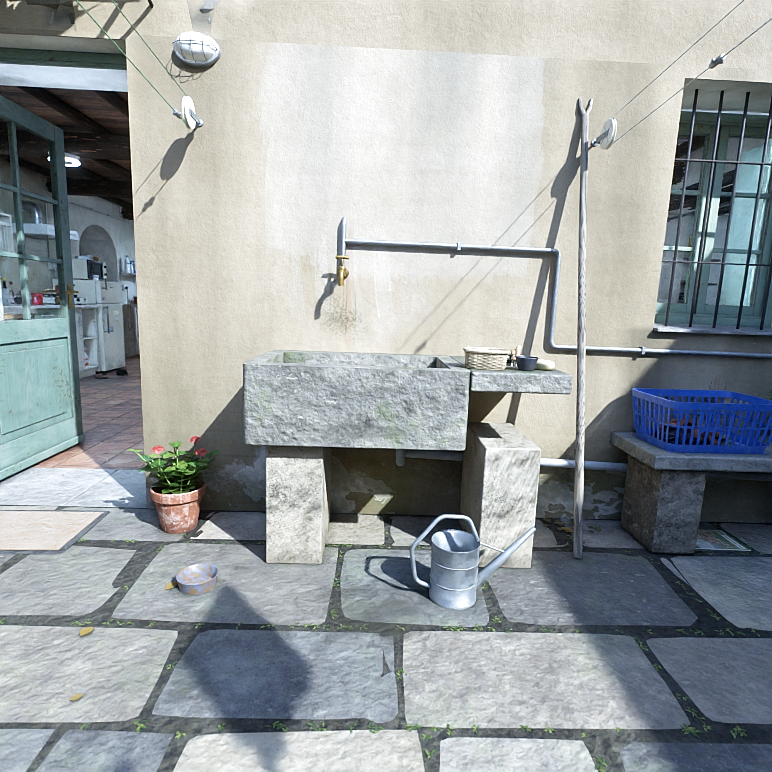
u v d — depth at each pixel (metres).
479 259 2.296
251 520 2.362
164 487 2.300
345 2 2.082
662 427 2.134
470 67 2.158
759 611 1.783
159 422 2.380
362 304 2.315
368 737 1.205
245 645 1.509
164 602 1.704
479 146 2.213
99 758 1.124
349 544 2.164
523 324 2.351
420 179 2.230
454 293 2.318
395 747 1.180
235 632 1.566
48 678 1.350
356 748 1.174
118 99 3.632
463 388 1.823
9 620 1.583
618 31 2.139
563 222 2.279
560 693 1.366
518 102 2.188
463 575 1.707
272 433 1.831
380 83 2.159
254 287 2.288
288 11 2.089
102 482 2.768
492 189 2.246
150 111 2.151
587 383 2.408
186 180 2.202
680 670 1.473
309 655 1.477
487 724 1.256
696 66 2.184
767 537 2.389
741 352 2.404
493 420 2.426
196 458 2.415
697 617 1.736
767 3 2.122
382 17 2.103
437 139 2.204
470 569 1.715
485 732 1.233
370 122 2.184
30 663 1.402
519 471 1.946
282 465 1.914
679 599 1.841
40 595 1.718
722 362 2.410
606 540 2.293
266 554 1.975
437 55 2.147
